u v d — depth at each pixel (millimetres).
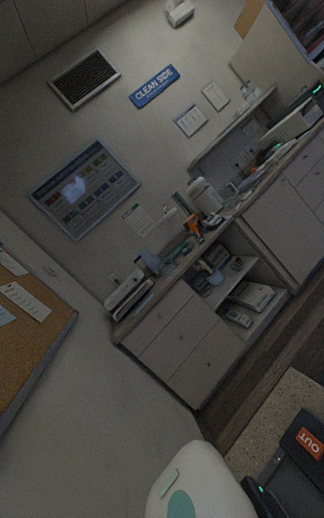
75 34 1789
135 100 1887
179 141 1991
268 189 1472
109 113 1843
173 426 979
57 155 1735
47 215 1705
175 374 1325
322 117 1681
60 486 388
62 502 369
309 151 1565
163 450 753
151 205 1911
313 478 234
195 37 2058
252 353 1482
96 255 1787
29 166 1684
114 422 660
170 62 1990
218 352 1398
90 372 782
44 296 963
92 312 1395
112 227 1824
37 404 489
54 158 1729
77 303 1299
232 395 1348
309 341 1250
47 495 360
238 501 151
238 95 2156
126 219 1852
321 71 1673
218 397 1412
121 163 1839
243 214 1419
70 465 435
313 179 1567
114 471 510
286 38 1677
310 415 279
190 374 1348
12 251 1133
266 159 1857
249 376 1363
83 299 1471
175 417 1084
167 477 177
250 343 1536
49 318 835
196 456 177
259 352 1446
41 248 1680
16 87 1676
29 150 1687
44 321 786
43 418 472
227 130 1831
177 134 1988
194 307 1366
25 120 1685
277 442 297
